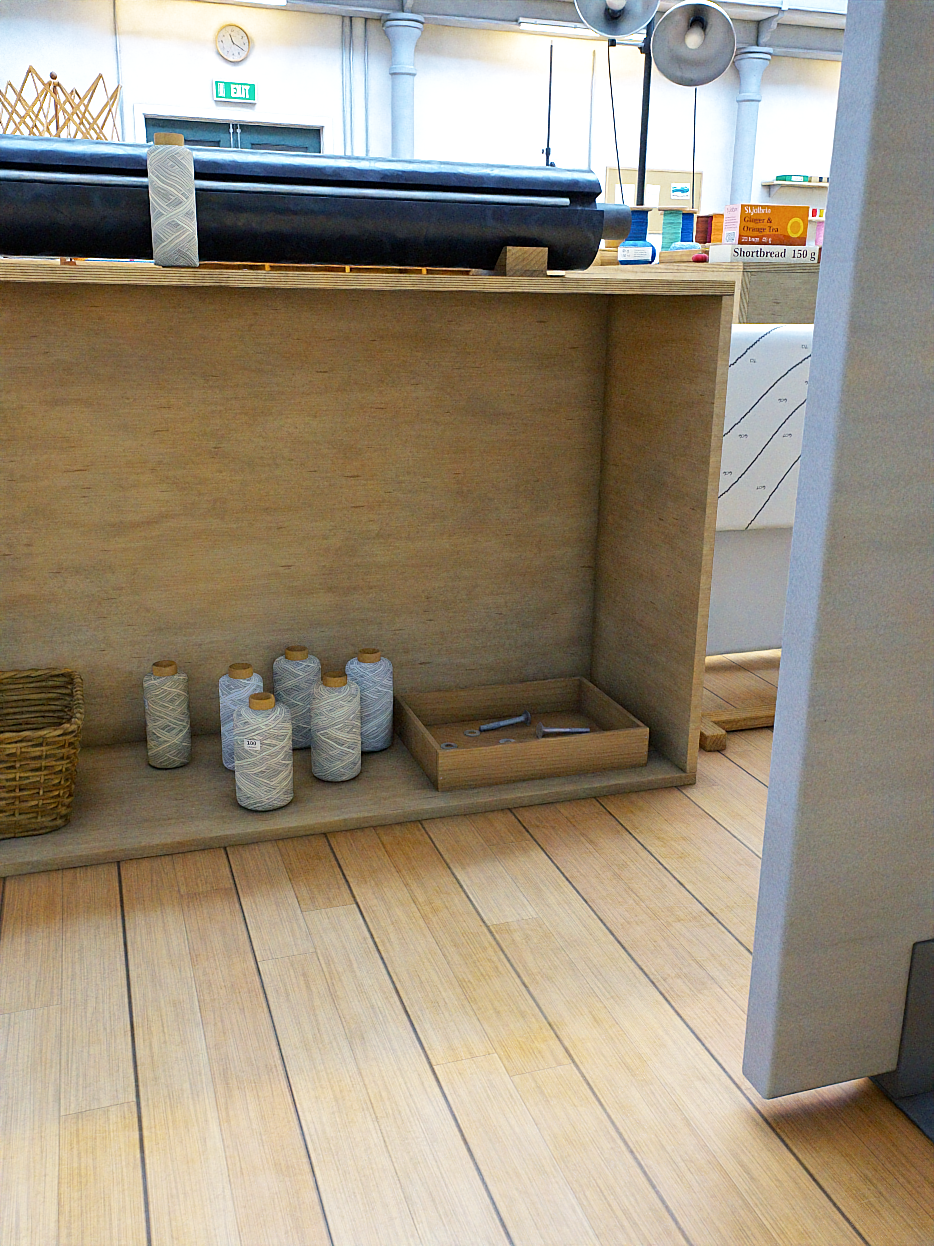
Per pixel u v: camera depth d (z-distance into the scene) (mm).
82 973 1192
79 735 1427
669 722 1699
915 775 933
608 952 1246
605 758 1658
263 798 1505
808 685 877
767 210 2338
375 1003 1151
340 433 1709
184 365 1612
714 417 1520
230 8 10213
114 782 1597
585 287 1413
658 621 1708
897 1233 888
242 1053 1074
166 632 1706
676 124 11815
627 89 11553
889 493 849
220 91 10313
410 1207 900
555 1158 953
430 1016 1132
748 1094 1033
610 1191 920
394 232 1527
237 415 1654
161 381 1608
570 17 10860
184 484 1656
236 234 1469
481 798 1569
